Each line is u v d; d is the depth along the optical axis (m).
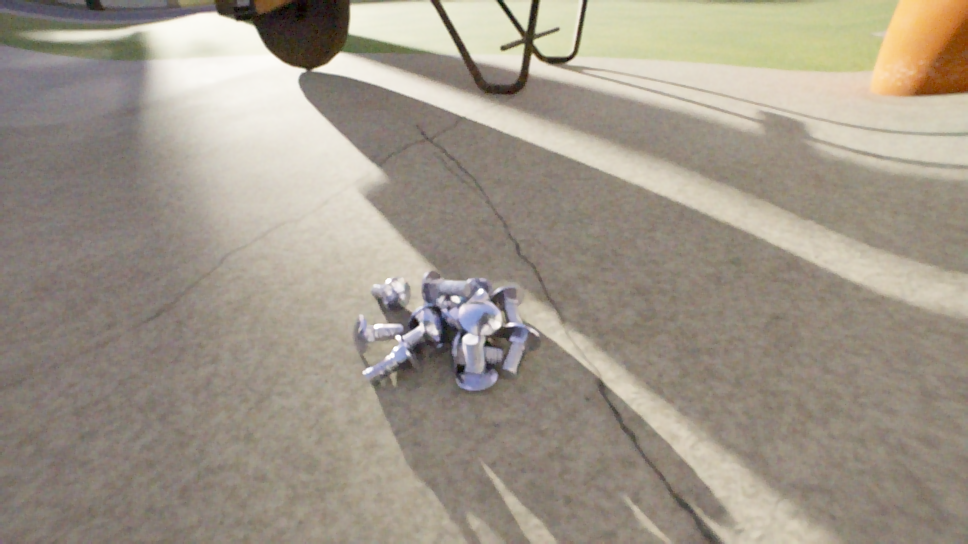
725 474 0.281
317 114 1.089
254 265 0.519
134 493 0.285
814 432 0.301
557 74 1.367
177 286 0.490
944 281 0.437
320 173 0.756
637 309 0.424
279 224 0.604
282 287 0.480
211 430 0.328
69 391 0.363
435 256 0.519
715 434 0.307
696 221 0.561
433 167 0.757
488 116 1.005
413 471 0.296
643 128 0.886
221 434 0.325
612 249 0.515
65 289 0.495
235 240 0.572
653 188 0.648
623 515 0.265
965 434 0.301
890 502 0.262
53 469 0.304
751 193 0.623
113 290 0.489
